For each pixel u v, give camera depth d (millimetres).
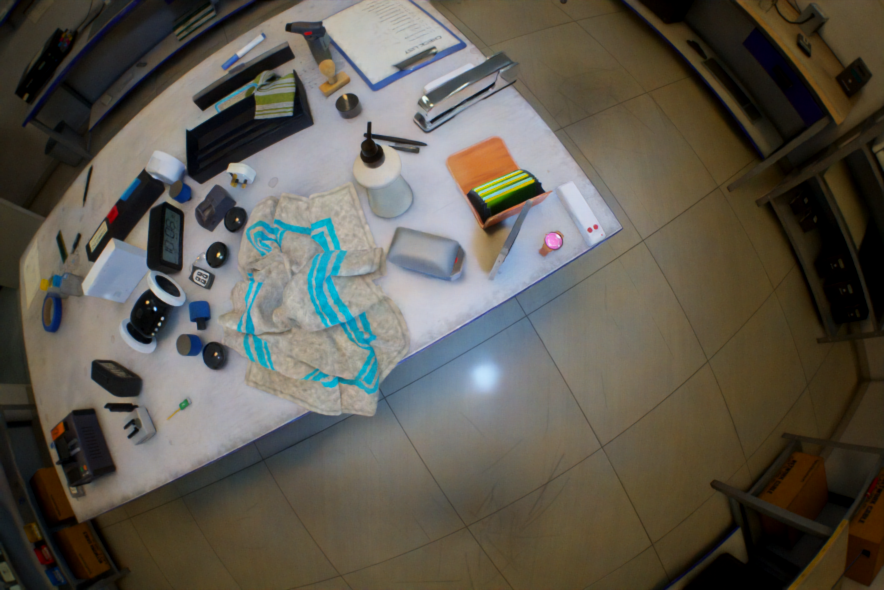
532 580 1112
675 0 1194
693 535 1099
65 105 1288
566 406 1240
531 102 1461
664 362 1251
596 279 1316
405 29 653
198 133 611
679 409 1214
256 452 1236
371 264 539
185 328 558
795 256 1301
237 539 1161
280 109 602
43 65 734
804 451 1115
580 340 1280
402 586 1123
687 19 1386
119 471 507
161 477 507
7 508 555
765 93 1223
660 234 1340
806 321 1239
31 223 1209
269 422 527
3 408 786
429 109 552
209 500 1195
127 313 568
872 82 516
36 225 1260
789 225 1209
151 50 1511
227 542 1156
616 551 1117
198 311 526
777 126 1267
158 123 651
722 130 1430
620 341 1273
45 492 856
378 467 1221
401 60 628
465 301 552
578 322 1291
